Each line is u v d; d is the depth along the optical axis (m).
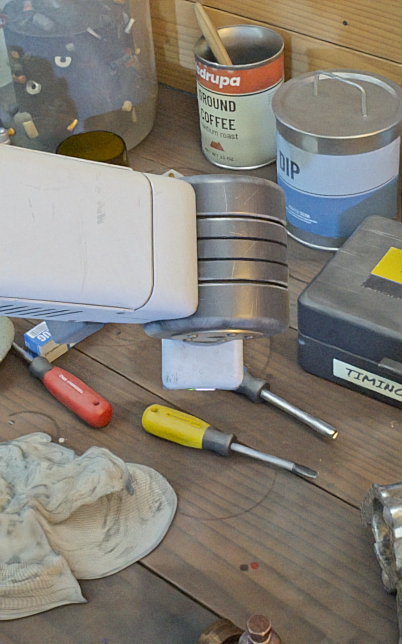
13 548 0.808
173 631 0.765
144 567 0.820
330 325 0.923
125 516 0.853
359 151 1.048
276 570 0.804
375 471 0.876
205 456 0.903
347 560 0.806
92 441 0.925
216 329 0.498
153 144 1.315
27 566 0.786
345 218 1.092
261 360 0.994
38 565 0.785
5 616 0.779
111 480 0.836
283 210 0.527
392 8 1.130
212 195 0.504
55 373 0.965
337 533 0.828
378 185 1.080
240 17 1.283
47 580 0.785
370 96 1.102
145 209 0.466
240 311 0.492
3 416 0.956
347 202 1.081
